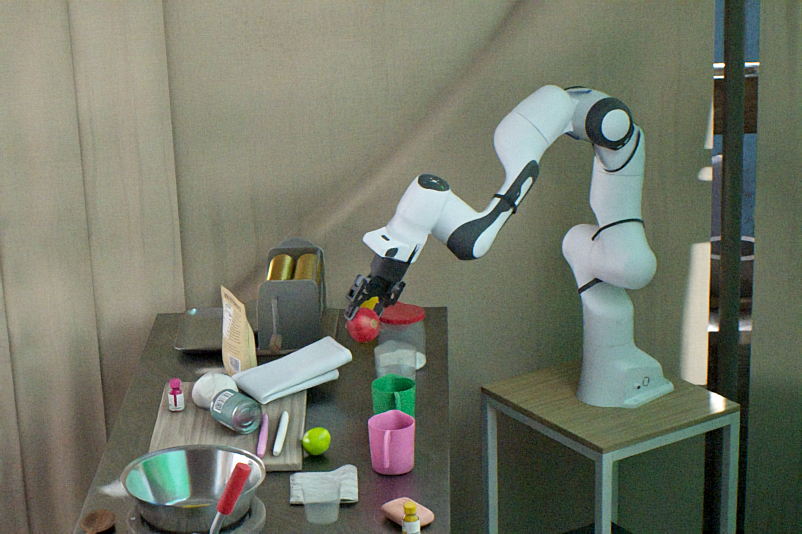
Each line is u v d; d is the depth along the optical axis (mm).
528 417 4336
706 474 4843
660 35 4372
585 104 4081
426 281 4661
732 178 4457
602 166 4162
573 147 4500
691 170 4469
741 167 4453
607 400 4299
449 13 4457
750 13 6779
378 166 4628
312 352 4180
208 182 4687
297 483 3744
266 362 4372
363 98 4563
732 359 4611
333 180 4675
